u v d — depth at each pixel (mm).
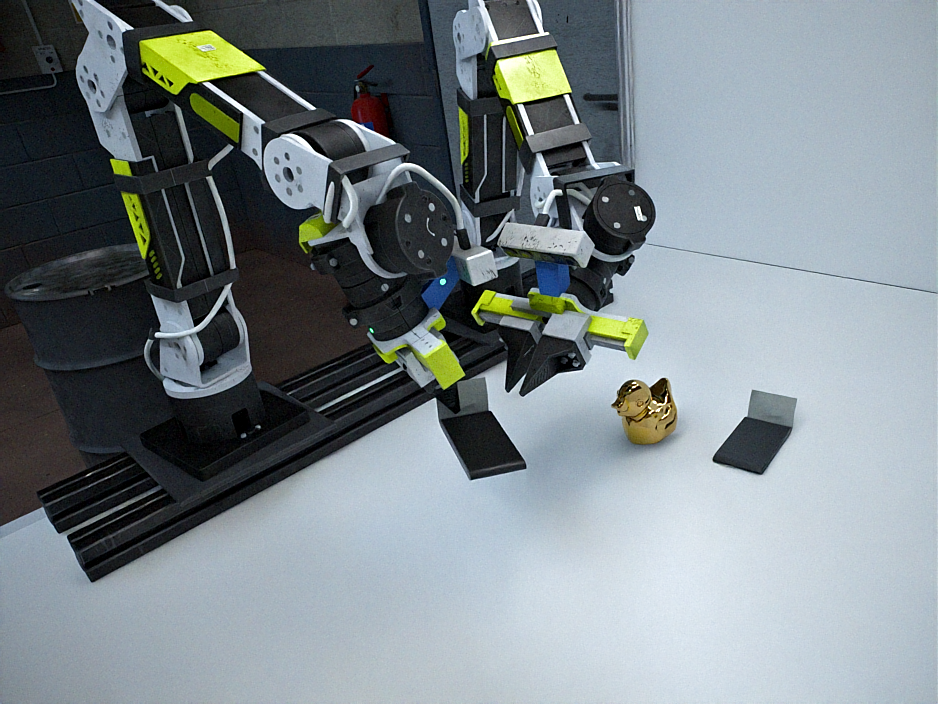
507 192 1028
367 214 576
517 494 800
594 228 706
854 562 661
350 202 549
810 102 1133
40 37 3978
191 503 814
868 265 1162
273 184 600
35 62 4006
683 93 1280
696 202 1341
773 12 1124
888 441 807
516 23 826
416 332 631
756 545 692
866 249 1155
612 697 570
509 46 809
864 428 833
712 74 1229
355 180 609
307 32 3560
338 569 733
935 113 1021
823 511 722
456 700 585
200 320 811
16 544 843
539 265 720
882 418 846
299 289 4201
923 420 833
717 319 1120
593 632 625
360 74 3170
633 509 756
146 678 647
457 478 840
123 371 2309
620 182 714
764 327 1077
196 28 660
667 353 1044
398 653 632
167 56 616
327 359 3323
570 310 729
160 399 2395
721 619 622
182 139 745
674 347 1057
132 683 644
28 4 3934
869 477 759
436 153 3178
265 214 4723
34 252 4210
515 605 662
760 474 782
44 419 3149
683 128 1305
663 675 582
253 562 760
